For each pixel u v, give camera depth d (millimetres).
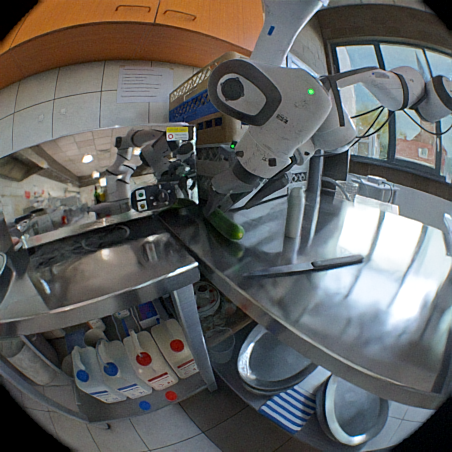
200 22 416
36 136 388
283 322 171
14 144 303
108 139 300
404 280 186
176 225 428
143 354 402
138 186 375
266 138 240
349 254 286
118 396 311
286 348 609
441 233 299
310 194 732
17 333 71
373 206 829
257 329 717
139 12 266
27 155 177
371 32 888
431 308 109
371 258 263
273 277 247
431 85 134
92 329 552
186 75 766
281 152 249
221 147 350
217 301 915
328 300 191
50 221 249
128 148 336
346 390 330
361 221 435
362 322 145
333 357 118
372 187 1271
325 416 251
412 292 156
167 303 948
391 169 1534
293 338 160
